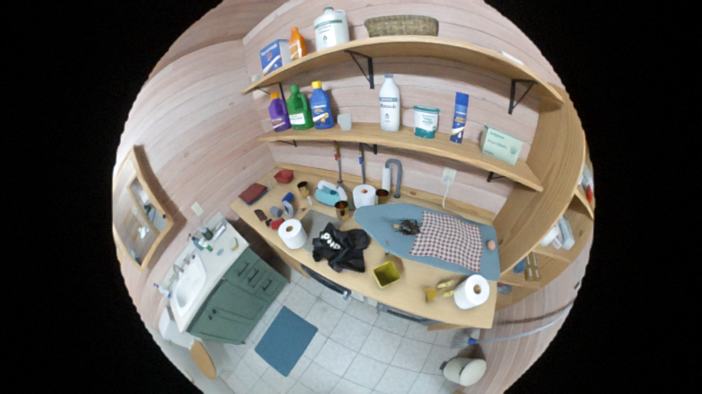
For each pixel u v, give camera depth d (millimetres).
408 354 809
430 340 864
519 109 292
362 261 642
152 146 307
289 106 714
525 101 243
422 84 496
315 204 973
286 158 1336
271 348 867
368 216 744
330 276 616
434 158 717
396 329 1015
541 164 275
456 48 206
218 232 900
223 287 701
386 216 731
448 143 494
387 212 750
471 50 177
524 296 437
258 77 585
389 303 503
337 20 294
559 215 160
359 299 1153
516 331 327
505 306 594
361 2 251
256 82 564
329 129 718
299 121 756
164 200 509
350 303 1259
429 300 465
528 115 272
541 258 413
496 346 414
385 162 830
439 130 607
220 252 791
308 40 499
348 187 1070
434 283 529
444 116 548
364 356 853
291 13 339
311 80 703
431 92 502
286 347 900
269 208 992
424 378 578
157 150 364
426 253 558
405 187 920
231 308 754
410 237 627
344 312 1194
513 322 423
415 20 190
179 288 515
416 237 620
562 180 145
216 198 973
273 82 695
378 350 885
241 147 1073
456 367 478
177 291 481
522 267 421
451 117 532
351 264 610
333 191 918
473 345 671
